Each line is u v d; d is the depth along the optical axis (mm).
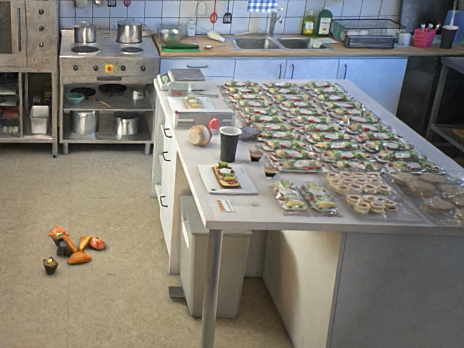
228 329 3636
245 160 3436
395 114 5641
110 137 5716
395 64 5487
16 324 3648
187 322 3680
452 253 2928
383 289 2997
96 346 3493
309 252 3281
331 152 3439
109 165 5530
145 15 5944
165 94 4398
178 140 3672
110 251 4317
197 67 5455
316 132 3742
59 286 3964
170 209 4026
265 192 3109
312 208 2964
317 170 3287
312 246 3241
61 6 5916
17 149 5823
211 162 3408
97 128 5813
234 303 3670
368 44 5526
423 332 3072
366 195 3026
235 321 3698
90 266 4157
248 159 3448
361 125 3786
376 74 5516
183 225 3792
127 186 5175
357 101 4286
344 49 5517
